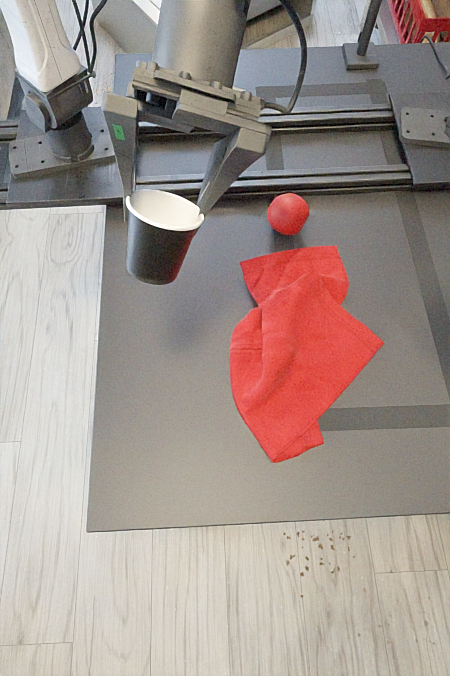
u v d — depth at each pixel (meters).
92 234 1.537
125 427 0.578
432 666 1.058
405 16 1.559
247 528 1.175
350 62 0.826
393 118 0.753
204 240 0.689
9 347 1.376
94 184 0.686
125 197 0.343
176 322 0.635
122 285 0.659
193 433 0.574
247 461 0.561
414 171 0.694
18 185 0.686
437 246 0.683
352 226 0.698
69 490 1.214
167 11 0.277
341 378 0.600
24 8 0.469
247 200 0.719
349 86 0.818
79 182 0.688
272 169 0.743
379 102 0.802
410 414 0.583
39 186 0.685
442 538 1.164
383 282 0.659
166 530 1.174
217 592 1.119
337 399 0.591
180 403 0.590
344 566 1.140
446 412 0.583
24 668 1.059
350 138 0.769
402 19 1.571
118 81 0.826
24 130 0.730
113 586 1.124
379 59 0.846
